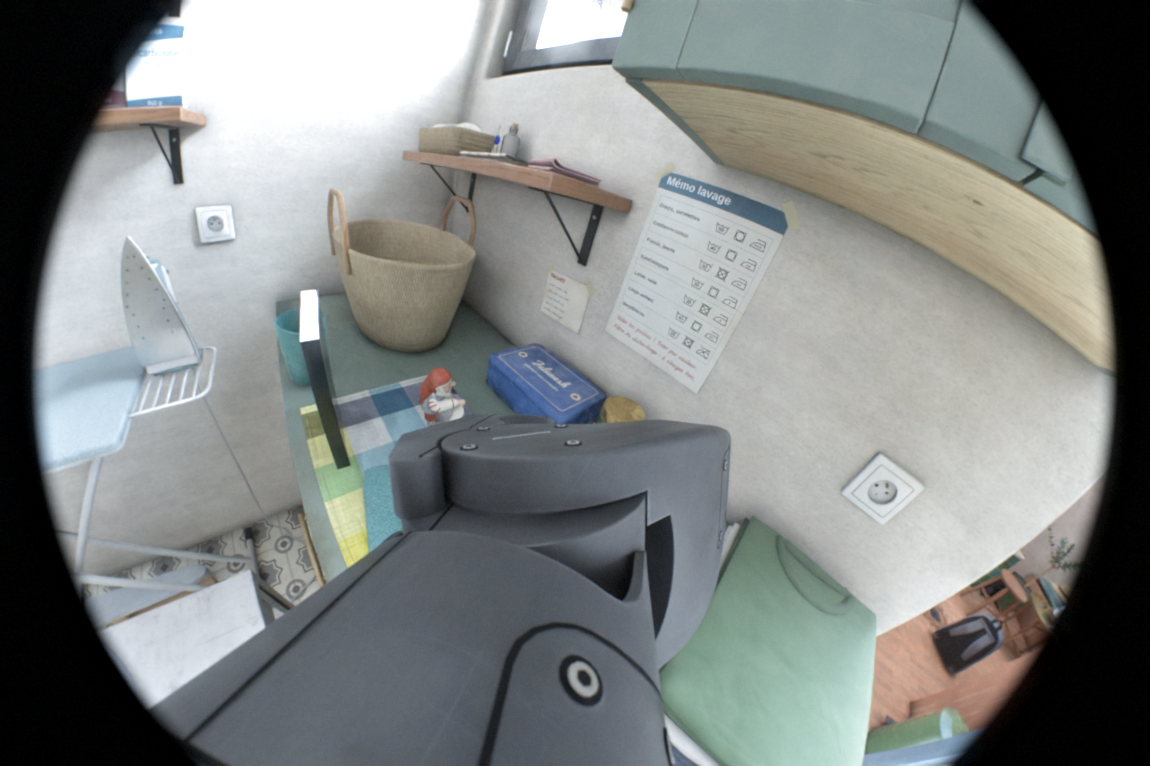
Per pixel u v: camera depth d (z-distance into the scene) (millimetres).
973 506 219
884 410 296
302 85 421
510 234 708
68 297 231
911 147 105
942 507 249
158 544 552
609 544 55
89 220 223
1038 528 154
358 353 579
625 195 481
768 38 114
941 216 148
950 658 830
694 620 87
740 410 437
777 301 367
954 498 238
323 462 363
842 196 245
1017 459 179
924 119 82
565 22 662
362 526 317
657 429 84
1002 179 71
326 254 686
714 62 140
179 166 326
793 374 372
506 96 605
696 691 192
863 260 281
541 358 628
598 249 548
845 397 329
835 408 340
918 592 269
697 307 448
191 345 386
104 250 270
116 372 301
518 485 59
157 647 136
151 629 144
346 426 426
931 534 259
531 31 575
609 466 63
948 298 221
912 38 68
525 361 602
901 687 786
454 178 823
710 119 222
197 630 177
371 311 546
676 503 76
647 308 509
